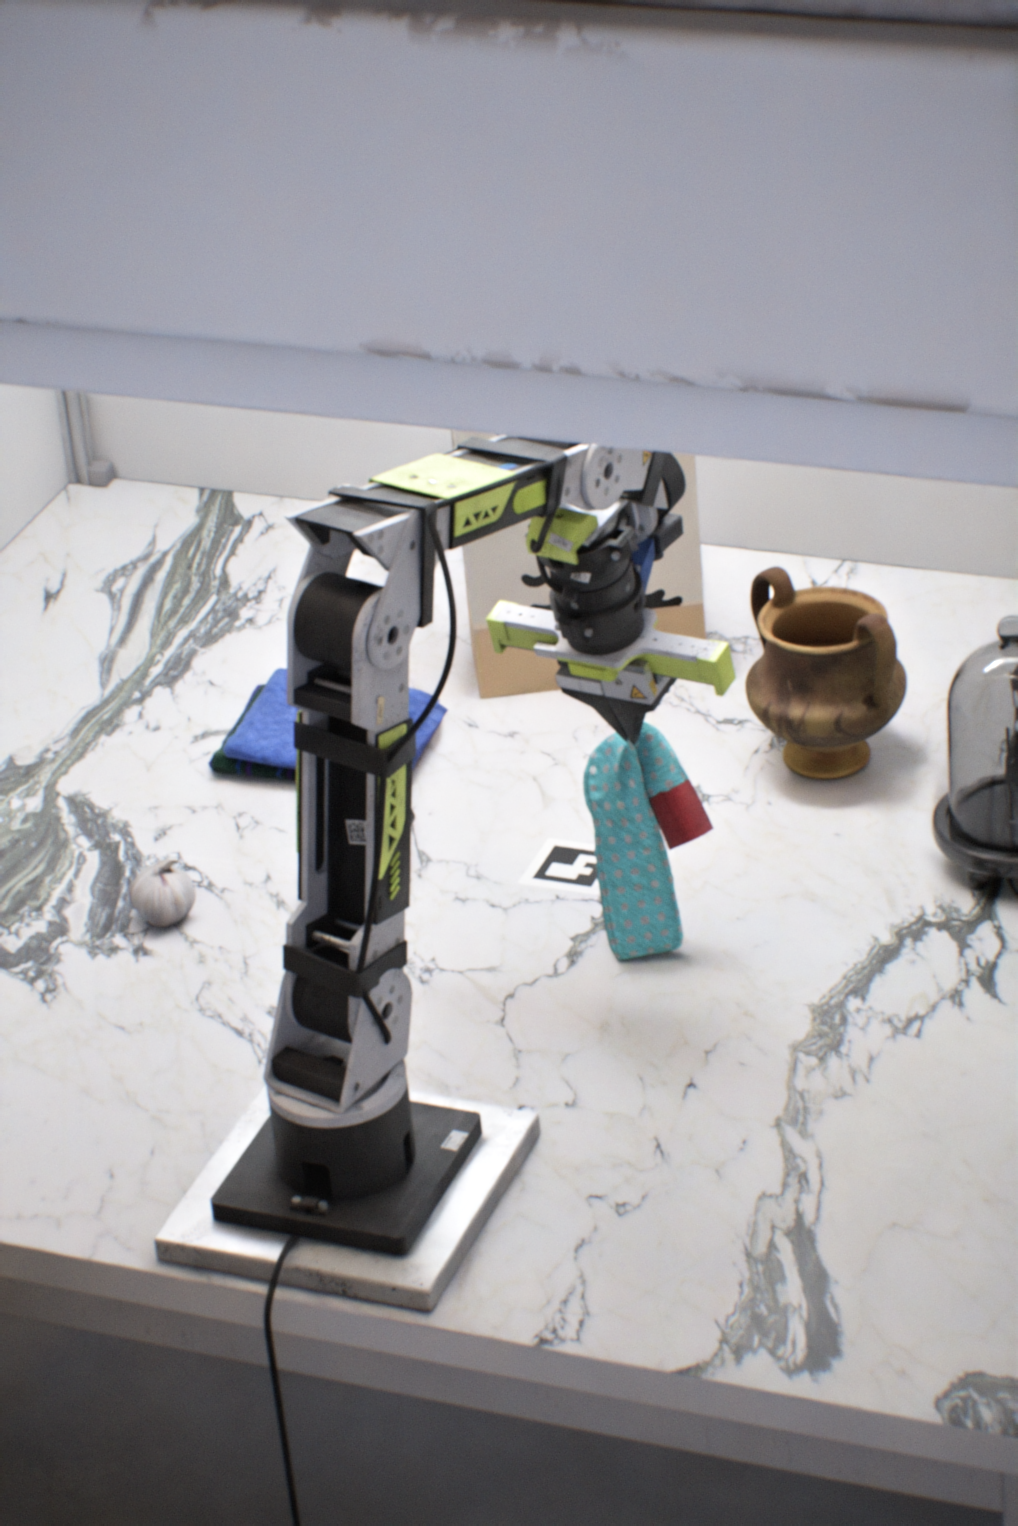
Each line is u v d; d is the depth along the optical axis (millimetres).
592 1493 3355
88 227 575
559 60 532
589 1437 3419
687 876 2884
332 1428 3456
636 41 526
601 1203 2550
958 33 515
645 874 2767
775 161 527
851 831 2919
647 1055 2691
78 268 580
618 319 550
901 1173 2552
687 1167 2577
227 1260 2510
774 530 3300
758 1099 2636
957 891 2837
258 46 548
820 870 2876
